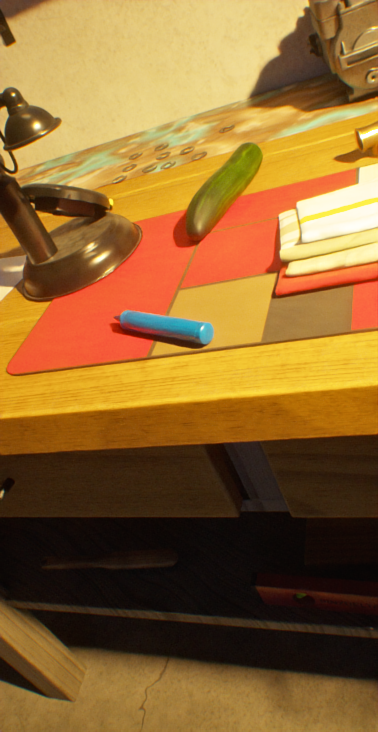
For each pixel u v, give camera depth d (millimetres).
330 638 1106
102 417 451
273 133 787
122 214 757
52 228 816
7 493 597
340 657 1073
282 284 464
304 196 596
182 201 716
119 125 1073
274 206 603
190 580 939
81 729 1143
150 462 524
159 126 1039
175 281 553
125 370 471
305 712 1024
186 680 1143
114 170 926
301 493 499
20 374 524
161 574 967
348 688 1029
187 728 1074
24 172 1142
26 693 1244
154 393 433
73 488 587
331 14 695
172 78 994
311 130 745
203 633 1205
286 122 803
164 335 472
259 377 404
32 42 1012
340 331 406
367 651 1064
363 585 777
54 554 1087
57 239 671
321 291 453
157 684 1157
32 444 501
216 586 913
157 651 1211
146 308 533
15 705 1232
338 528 894
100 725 1135
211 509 550
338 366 383
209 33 933
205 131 908
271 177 673
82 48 998
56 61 1024
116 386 458
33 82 1059
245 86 973
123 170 903
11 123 479
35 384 505
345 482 475
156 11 931
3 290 701
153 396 431
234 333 451
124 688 1175
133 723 1116
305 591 803
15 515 657
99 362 490
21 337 586
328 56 741
